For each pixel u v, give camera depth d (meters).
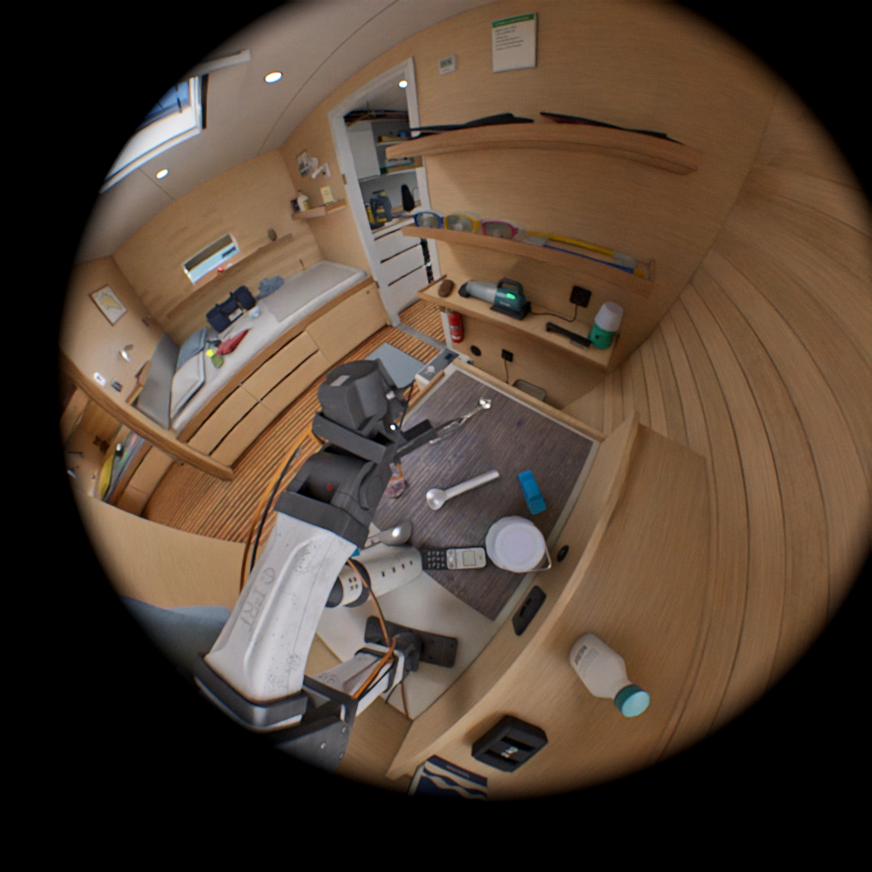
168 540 0.277
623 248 0.631
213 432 0.980
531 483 0.467
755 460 0.224
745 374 0.299
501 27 0.214
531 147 0.545
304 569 0.099
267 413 1.367
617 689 0.080
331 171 1.070
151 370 0.681
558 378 1.288
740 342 0.321
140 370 0.537
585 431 0.566
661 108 0.256
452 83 0.442
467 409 0.635
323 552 0.118
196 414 0.845
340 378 0.194
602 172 0.495
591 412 1.089
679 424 0.482
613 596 0.231
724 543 0.215
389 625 0.289
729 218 0.341
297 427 1.440
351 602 0.186
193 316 1.292
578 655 0.163
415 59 0.376
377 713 0.129
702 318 0.470
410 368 1.774
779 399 0.203
